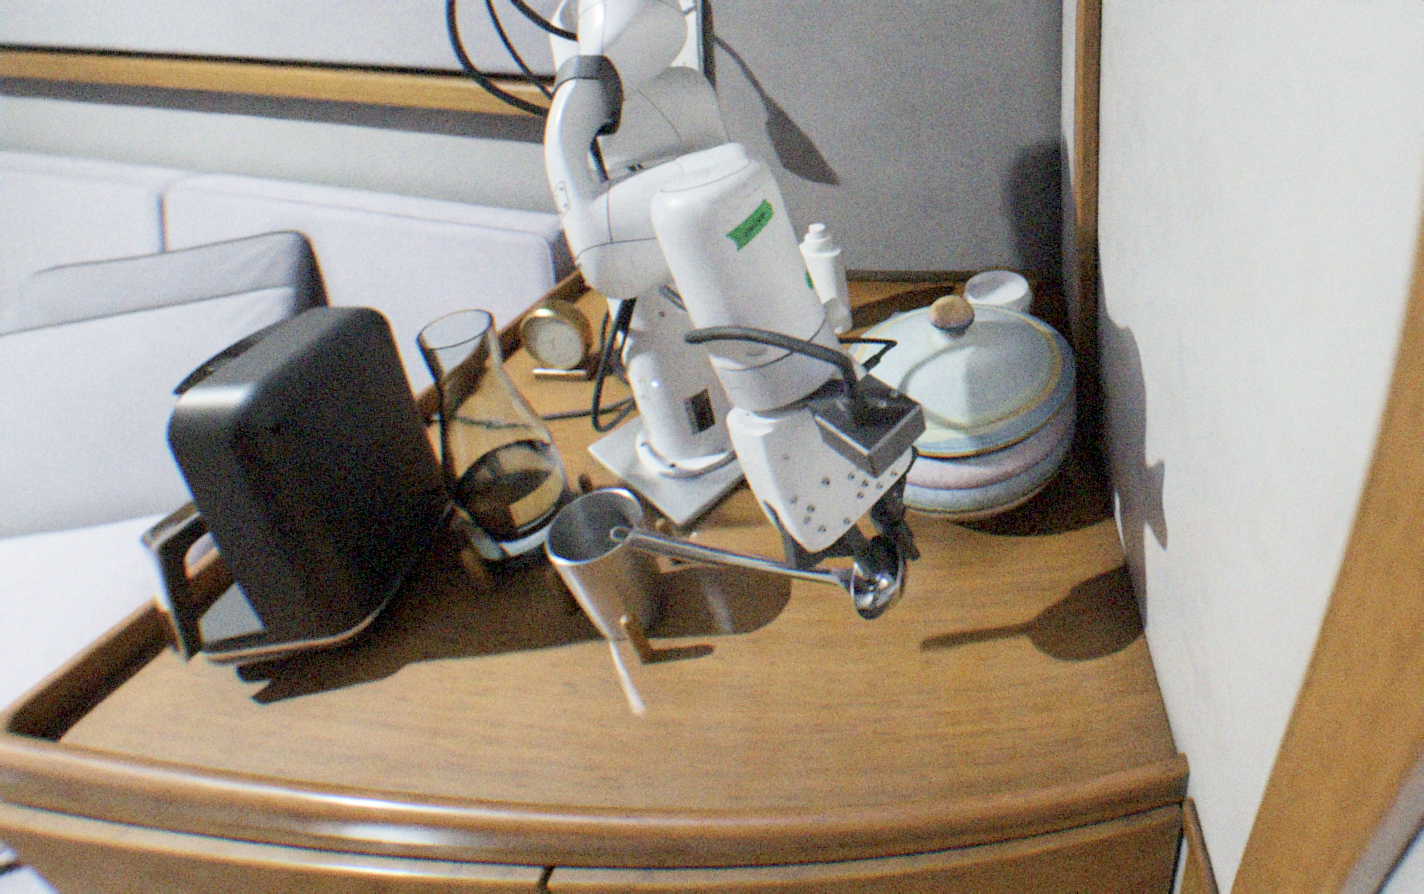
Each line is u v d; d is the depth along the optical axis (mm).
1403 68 124
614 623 235
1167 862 211
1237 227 213
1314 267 156
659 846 132
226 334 319
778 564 257
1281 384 169
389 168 597
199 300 322
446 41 597
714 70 766
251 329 343
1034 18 884
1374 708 71
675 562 312
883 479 292
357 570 167
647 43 335
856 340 345
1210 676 200
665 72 491
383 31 559
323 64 550
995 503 402
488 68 623
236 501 127
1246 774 149
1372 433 120
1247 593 174
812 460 254
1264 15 197
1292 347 164
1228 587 192
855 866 159
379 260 523
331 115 557
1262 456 176
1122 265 426
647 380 398
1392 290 121
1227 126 227
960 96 864
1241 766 154
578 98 276
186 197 406
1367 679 76
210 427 127
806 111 806
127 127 406
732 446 446
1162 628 287
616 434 418
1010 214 894
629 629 226
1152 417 329
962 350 480
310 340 195
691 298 236
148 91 423
